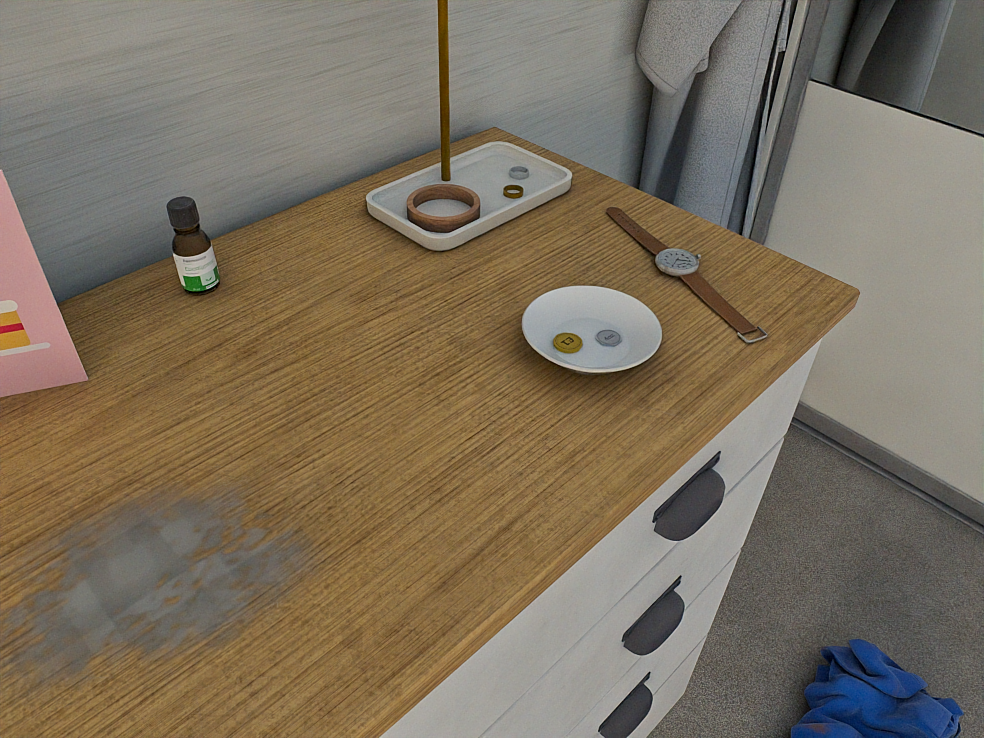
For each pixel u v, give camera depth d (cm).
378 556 46.5
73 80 59.7
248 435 53.9
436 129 90.8
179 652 41.4
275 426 54.6
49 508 48.5
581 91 107.0
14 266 50.4
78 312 64.2
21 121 58.4
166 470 51.2
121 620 42.7
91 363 59.3
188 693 39.6
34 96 58.2
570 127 109.1
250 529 47.8
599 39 104.3
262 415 55.4
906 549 154.0
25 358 54.9
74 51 58.7
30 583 44.3
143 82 63.8
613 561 59.3
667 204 80.2
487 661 50.3
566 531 48.2
